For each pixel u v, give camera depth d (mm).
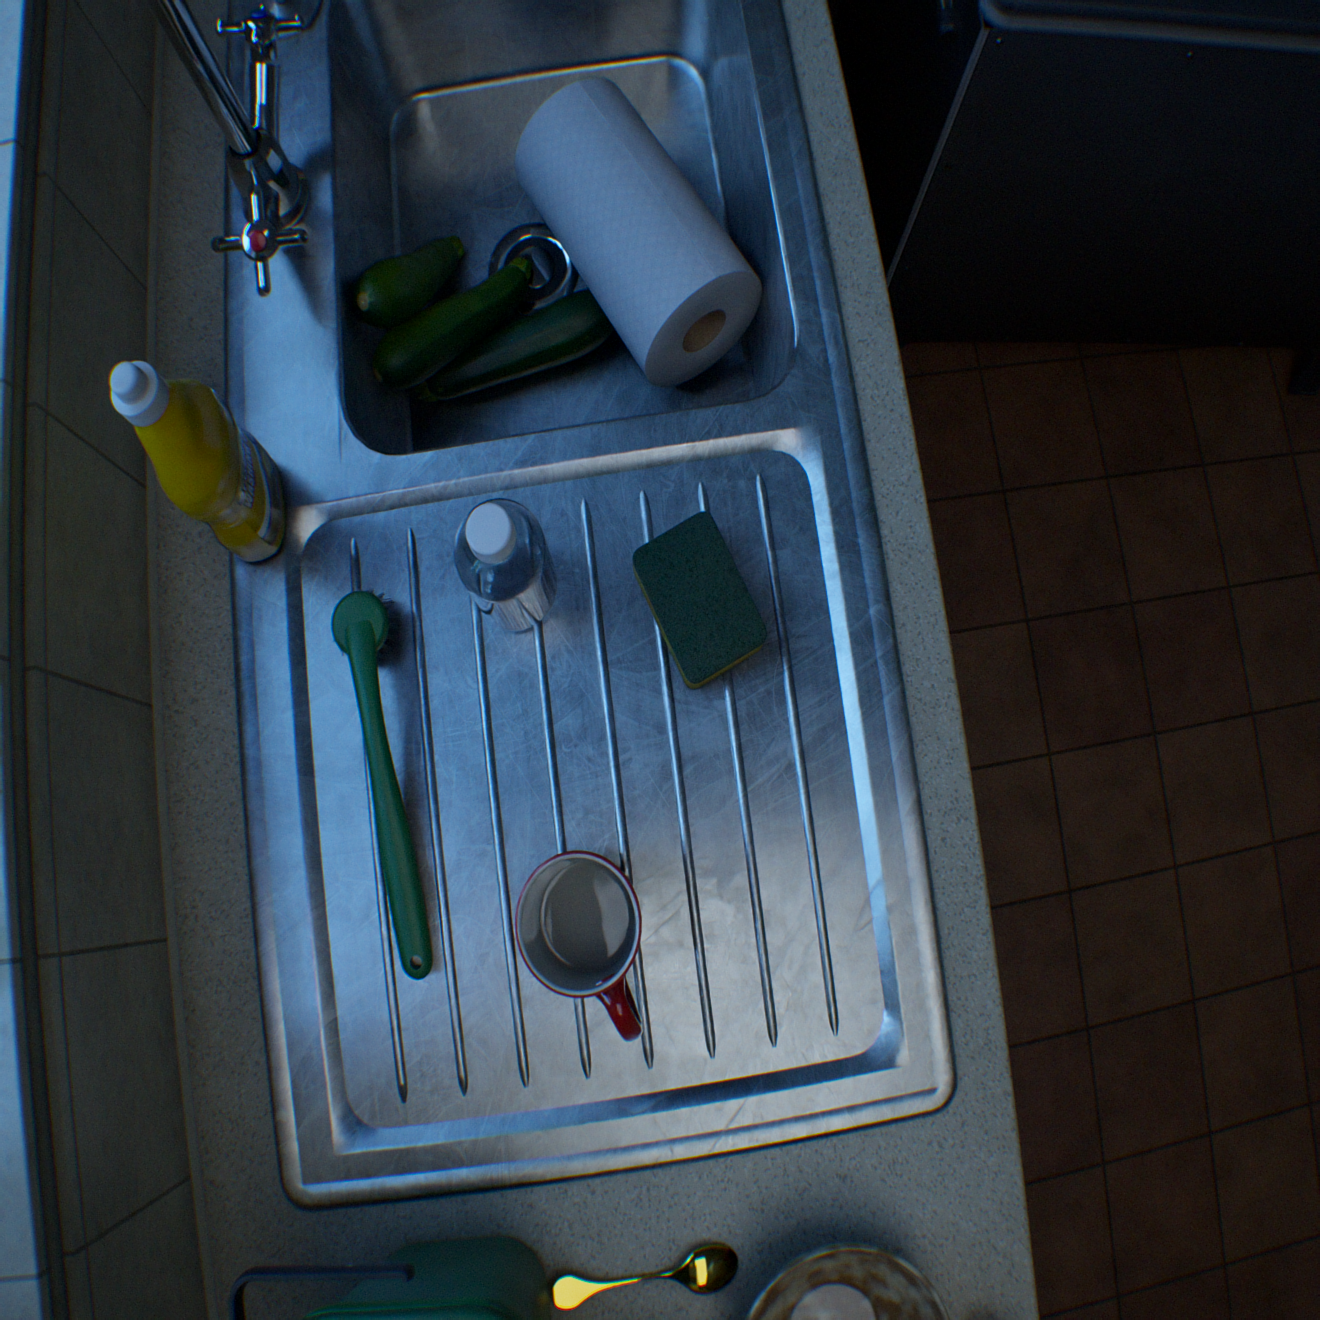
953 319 1533
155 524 758
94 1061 580
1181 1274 1524
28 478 592
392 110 994
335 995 712
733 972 720
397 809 707
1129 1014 1591
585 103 870
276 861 720
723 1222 689
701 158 1000
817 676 753
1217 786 1650
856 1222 690
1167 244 1322
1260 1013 1592
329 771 737
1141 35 944
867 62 1433
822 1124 696
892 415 781
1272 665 1684
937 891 726
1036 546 1708
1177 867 1628
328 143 809
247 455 688
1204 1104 1568
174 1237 638
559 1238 685
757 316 916
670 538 732
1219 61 974
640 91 1011
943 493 1720
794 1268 621
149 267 787
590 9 946
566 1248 684
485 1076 706
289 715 736
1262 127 1073
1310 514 1728
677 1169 694
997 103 1054
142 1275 589
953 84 1052
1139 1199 1544
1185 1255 1529
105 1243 555
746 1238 687
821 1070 707
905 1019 710
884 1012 716
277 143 747
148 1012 659
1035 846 1631
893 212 1352
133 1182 600
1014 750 1655
